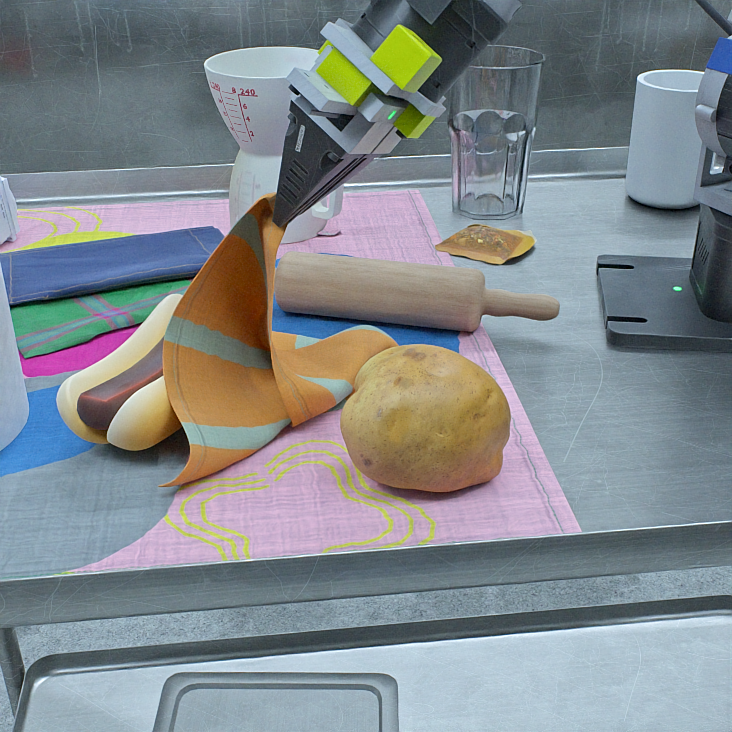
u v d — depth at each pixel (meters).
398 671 1.170
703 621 1.236
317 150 0.491
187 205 0.884
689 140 0.830
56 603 0.438
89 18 1.786
